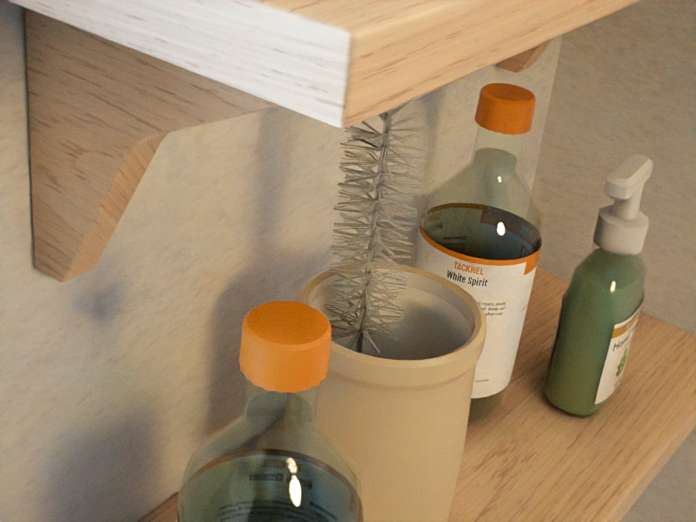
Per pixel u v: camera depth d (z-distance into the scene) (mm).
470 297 562
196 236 566
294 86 261
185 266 568
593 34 836
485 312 669
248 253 610
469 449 699
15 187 454
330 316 579
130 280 536
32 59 428
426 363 508
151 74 392
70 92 422
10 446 510
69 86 421
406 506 550
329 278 568
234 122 557
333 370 515
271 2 259
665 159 836
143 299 550
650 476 716
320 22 251
